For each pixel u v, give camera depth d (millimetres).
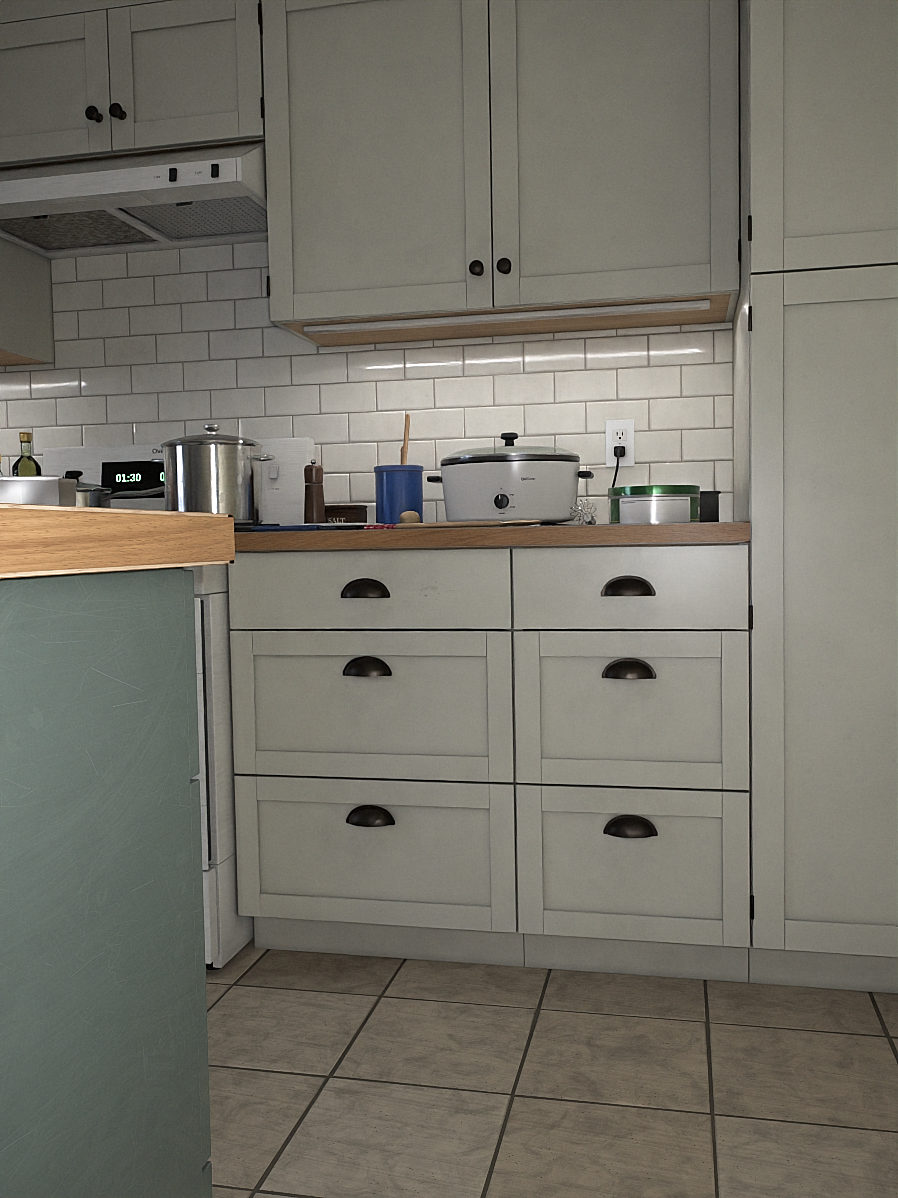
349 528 2289
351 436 2723
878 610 1916
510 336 2620
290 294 2397
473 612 2070
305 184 2384
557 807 2056
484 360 2637
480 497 2380
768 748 1963
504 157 2276
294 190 2390
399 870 2141
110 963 680
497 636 2062
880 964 2023
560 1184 1446
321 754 2155
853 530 1917
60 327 2884
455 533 2050
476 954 2196
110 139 2472
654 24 2202
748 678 1964
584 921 2056
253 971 2184
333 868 2172
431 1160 1507
